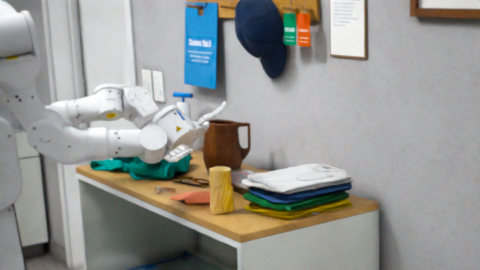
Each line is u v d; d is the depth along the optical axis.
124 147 2.247
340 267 2.301
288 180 2.255
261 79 2.752
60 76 4.286
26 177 4.560
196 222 2.252
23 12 2.113
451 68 2.066
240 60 2.836
